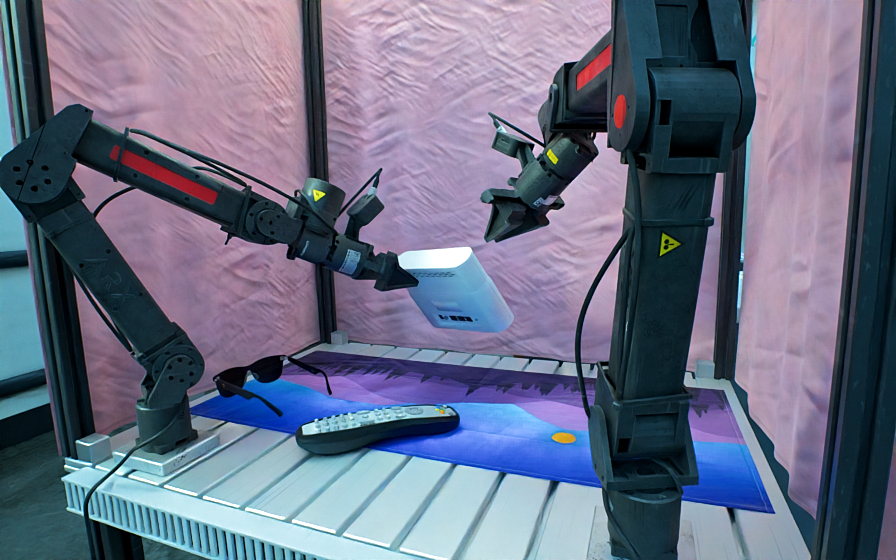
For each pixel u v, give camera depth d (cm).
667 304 37.3
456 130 100.8
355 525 49.0
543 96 94.4
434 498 55.5
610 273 94.7
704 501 51.3
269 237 66.7
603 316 96.1
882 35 28.0
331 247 73.2
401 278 78.4
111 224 69.4
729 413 72.6
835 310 44.8
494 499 53.1
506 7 94.3
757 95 76.2
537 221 70.5
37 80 56.7
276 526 49.3
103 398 68.7
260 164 96.3
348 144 110.2
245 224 64.4
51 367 60.6
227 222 63.3
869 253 29.8
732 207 82.7
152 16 74.1
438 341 109.8
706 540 45.4
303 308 111.3
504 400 80.0
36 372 243.7
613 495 41.8
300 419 73.9
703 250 36.1
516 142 67.8
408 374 93.2
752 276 78.8
